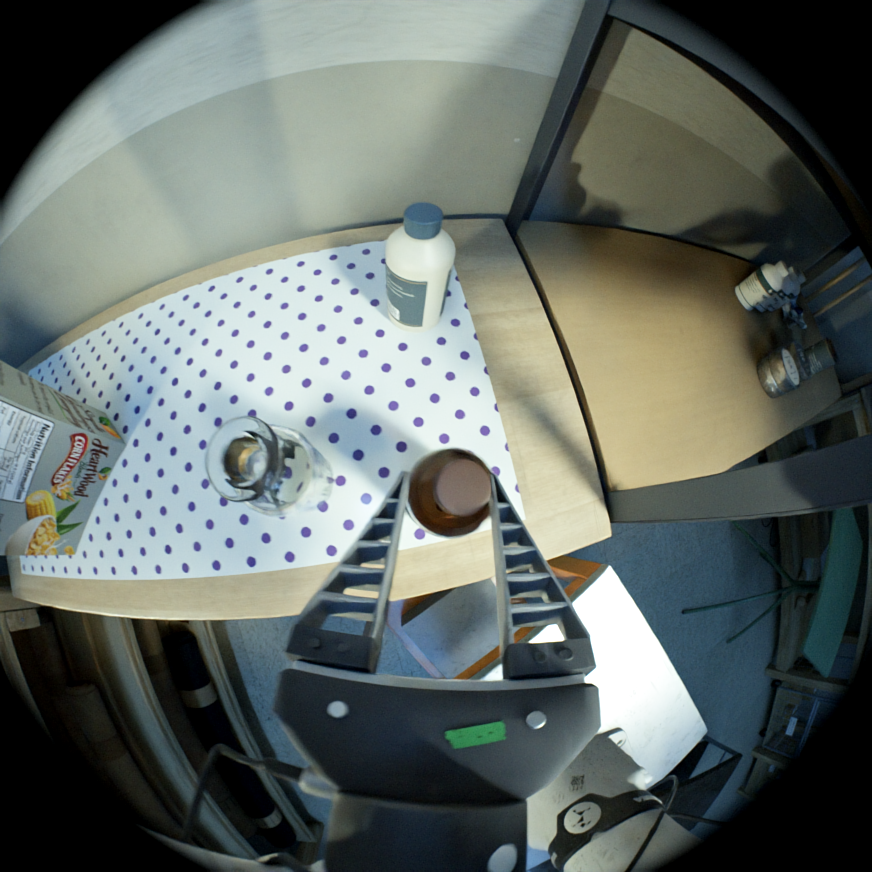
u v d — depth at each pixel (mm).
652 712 253
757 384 391
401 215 386
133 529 253
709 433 350
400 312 301
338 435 302
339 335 326
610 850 77
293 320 326
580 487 315
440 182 340
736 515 158
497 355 341
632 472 324
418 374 324
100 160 130
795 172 200
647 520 260
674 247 444
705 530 1256
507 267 374
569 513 307
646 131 245
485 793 50
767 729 805
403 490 171
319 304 334
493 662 275
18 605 185
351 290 341
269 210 315
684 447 340
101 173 145
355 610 117
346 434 303
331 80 176
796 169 191
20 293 179
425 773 56
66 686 293
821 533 957
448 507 161
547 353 348
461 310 347
